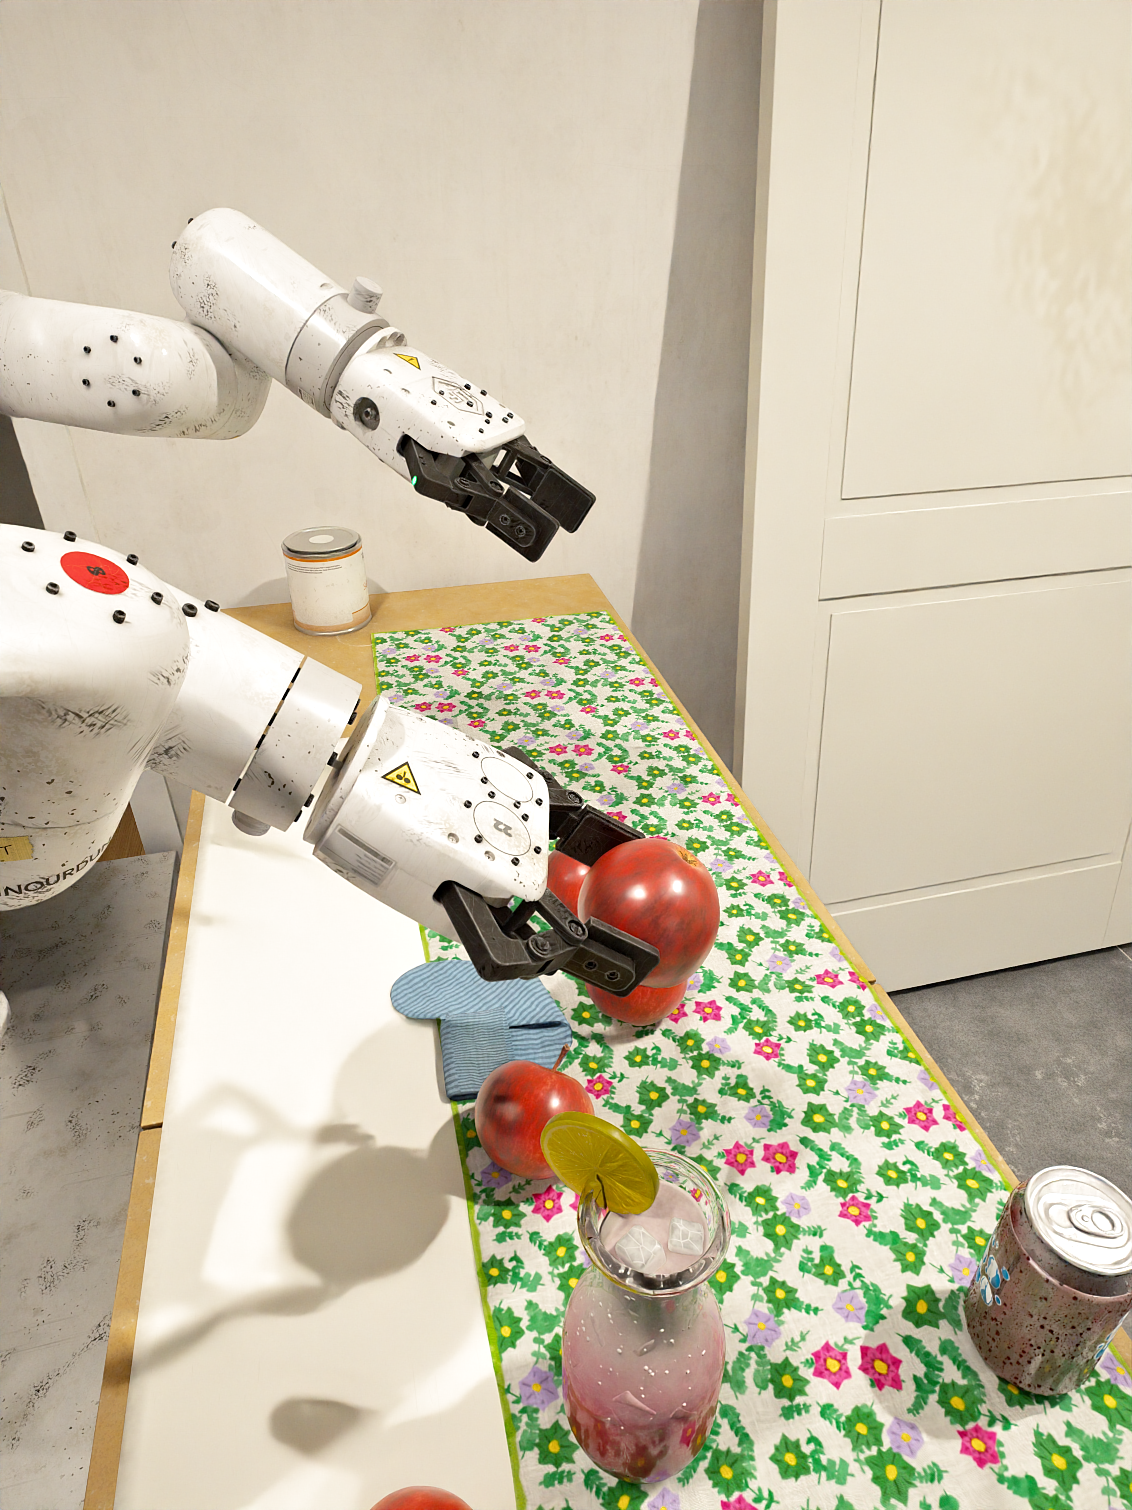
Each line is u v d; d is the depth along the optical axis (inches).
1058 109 47.33
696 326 53.64
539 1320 21.04
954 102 46.03
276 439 51.39
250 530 53.61
